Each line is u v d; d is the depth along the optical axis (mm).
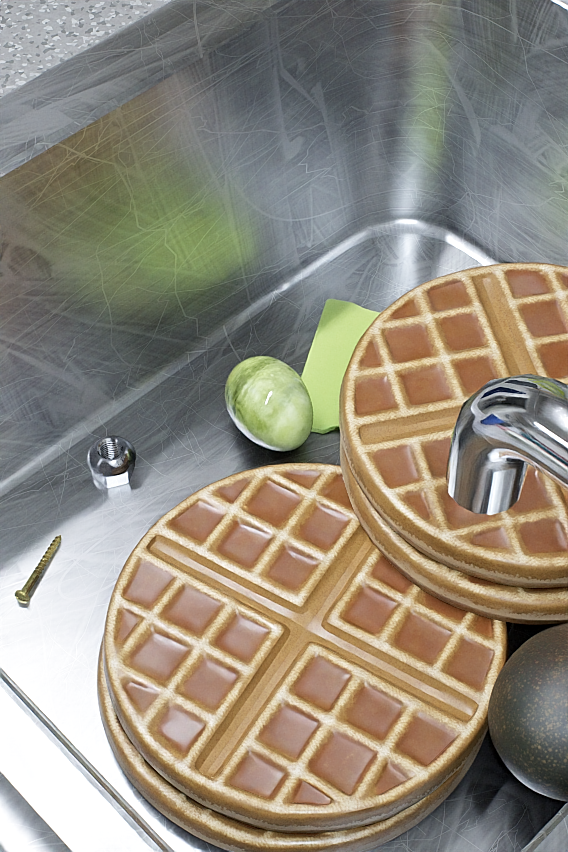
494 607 592
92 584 658
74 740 609
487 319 656
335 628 601
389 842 580
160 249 684
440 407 626
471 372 640
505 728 550
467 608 601
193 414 720
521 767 546
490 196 760
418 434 621
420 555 602
